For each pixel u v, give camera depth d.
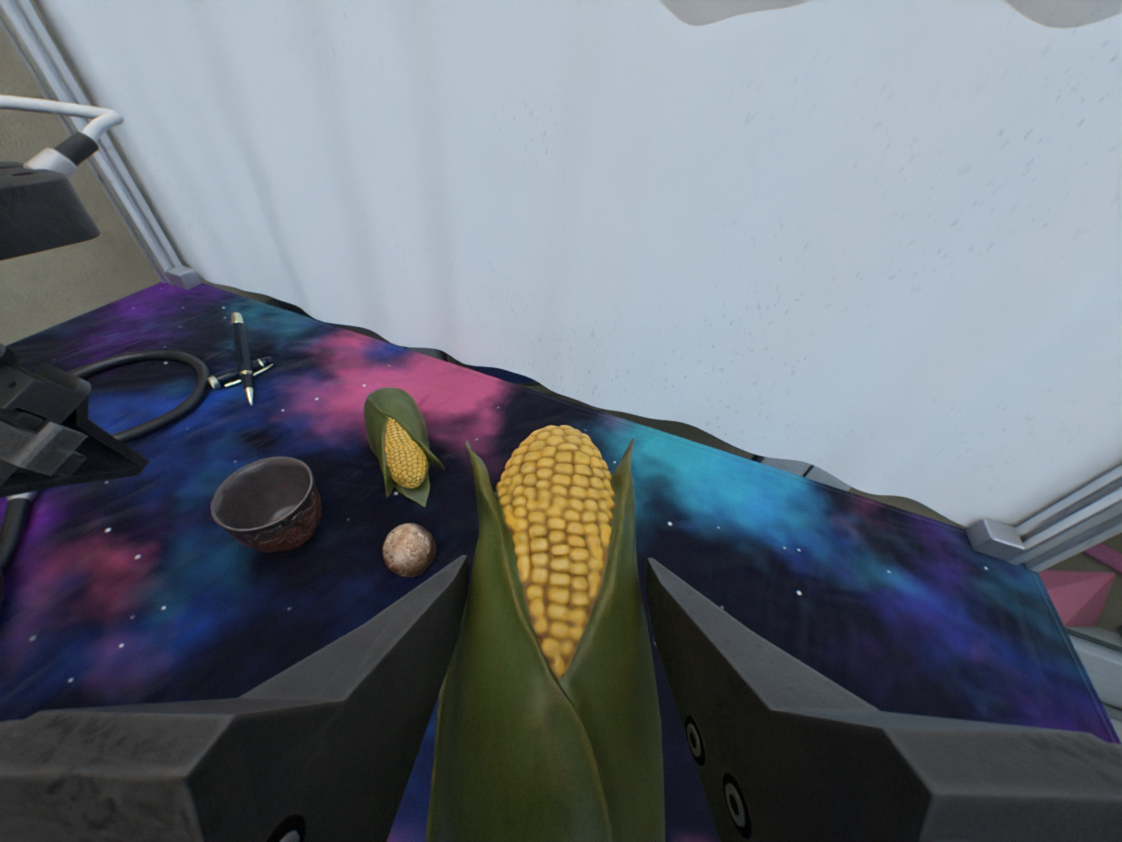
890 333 0.381
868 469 0.469
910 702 0.334
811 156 0.323
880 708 0.329
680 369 0.486
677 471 0.486
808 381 0.431
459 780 0.093
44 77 0.493
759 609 0.378
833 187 0.330
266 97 0.446
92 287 0.882
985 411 0.389
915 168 0.299
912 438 0.425
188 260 0.691
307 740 0.055
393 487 0.420
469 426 0.512
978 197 0.298
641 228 0.386
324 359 0.581
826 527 0.447
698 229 0.375
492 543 0.112
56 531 0.379
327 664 0.070
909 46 0.269
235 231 0.616
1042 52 0.246
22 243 0.170
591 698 0.092
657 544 0.417
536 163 0.402
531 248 0.461
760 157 0.328
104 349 0.560
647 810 0.091
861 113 0.298
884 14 0.265
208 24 0.421
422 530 0.379
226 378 0.519
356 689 0.065
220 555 0.375
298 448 0.467
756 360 0.446
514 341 0.556
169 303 0.648
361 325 0.641
